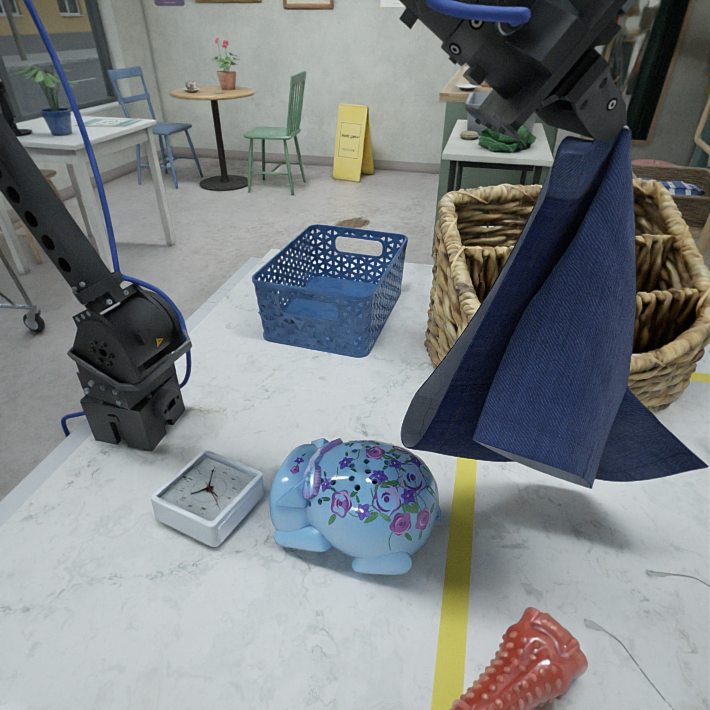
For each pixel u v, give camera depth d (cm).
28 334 234.7
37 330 234.8
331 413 69.7
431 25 28.9
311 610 46.8
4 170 49.8
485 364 38.9
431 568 50.4
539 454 35.9
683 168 206.6
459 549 52.1
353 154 440.4
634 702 40.7
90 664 42.8
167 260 304.9
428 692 41.2
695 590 48.6
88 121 279.1
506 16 23.3
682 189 198.3
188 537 53.2
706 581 49.3
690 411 70.4
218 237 336.2
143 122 279.6
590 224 33.3
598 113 29.6
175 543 52.6
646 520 55.2
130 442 63.5
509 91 29.9
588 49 28.6
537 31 25.7
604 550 52.1
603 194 32.7
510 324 38.0
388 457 48.9
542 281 37.7
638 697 40.9
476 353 37.4
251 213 376.4
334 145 480.2
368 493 46.2
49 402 194.1
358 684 41.6
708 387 74.9
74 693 41.0
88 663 42.9
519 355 36.6
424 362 79.9
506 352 37.2
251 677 42.0
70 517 55.2
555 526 54.5
